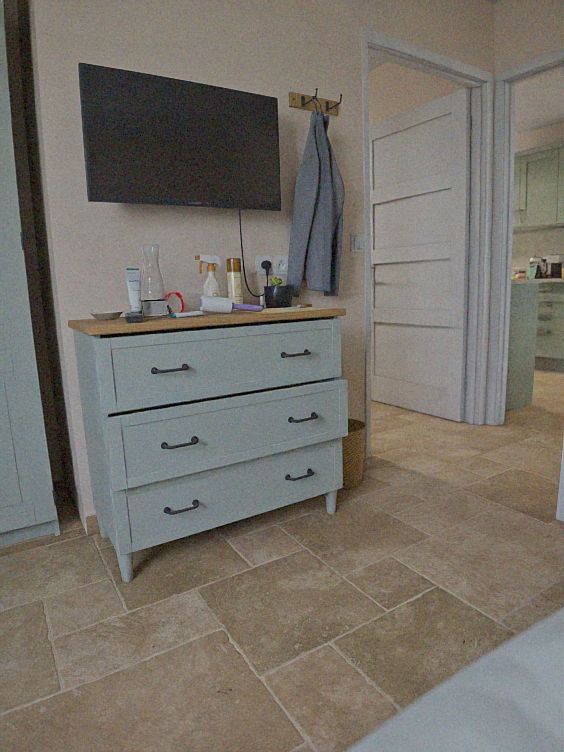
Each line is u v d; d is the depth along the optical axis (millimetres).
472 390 2992
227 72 1839
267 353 1620
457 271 2934
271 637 1237
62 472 2333
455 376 3050
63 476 2338
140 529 1464
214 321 1482
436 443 2701
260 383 1617
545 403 3465
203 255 1757
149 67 1682
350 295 2316
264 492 1691
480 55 2585
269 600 1390
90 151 1488
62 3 1502
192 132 1653
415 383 3357
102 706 1025
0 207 1533
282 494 1734
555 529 1710
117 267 1727
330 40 2063
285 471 1727
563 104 4168
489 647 1163
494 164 2754
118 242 1716
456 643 1184
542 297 4935
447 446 2645
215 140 1701
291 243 2036
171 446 1404
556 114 4436
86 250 1662
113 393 1362
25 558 1636
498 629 1224
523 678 345
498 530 1727
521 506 1903
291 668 1129
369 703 1019
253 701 1036
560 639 380
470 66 2540
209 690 1069
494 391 2948
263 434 1614
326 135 1933
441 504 1957
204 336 1487
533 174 4688
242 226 1967
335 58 2090
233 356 1554
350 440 2092
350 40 2118
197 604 1380
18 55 1982
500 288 2834
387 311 3472
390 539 1704
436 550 1618
